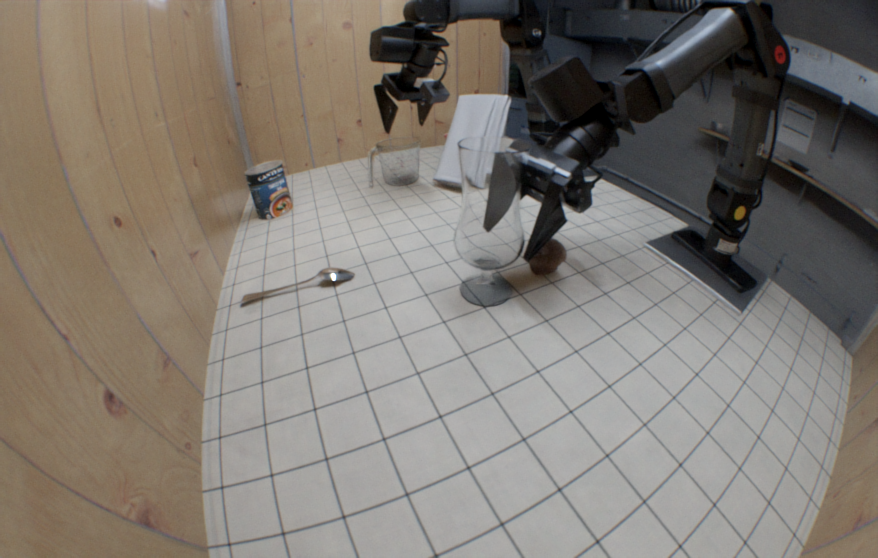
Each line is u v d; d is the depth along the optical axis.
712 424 0.233
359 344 0.336
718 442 0.216
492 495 0.210
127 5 0.115
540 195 0.360
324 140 0.852
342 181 0.765
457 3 0.414
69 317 0.099
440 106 0.950
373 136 0.916
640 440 0.235
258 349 0.324
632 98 0.291
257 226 0.583
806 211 1.036
